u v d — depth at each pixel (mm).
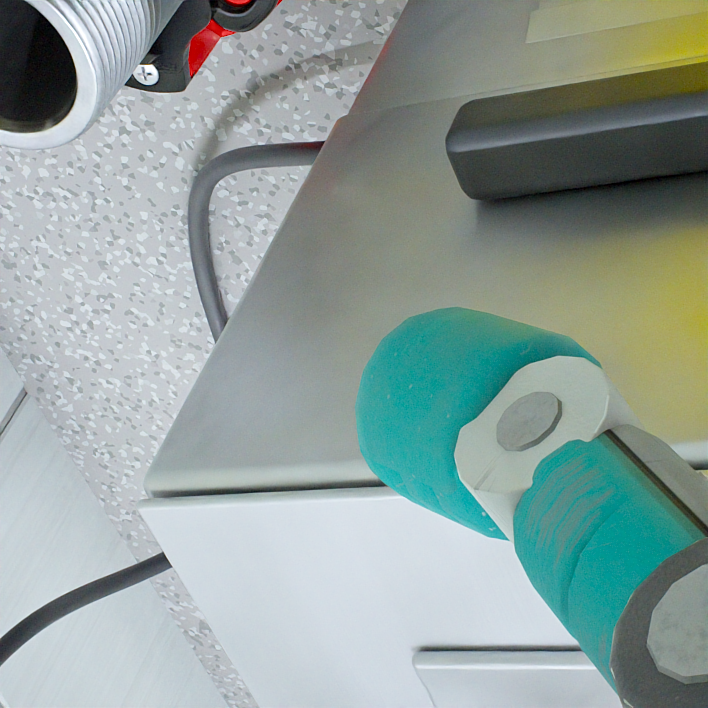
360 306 313
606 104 302
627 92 302
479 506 162
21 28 345
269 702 323
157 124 523
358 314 311
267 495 284
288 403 299
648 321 278
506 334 167
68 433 637
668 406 261
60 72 339
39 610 546
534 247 306
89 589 567
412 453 168
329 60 487
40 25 348
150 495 299
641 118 298
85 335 597
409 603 290
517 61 359
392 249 323
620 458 147
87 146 538
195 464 295
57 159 546
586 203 311
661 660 127
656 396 264
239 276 555
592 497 145
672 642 128
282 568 294
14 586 612
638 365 271
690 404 260
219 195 534
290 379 304
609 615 137
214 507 289
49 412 632
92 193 551
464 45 374
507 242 311
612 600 137
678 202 300
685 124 295
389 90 371
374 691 310
